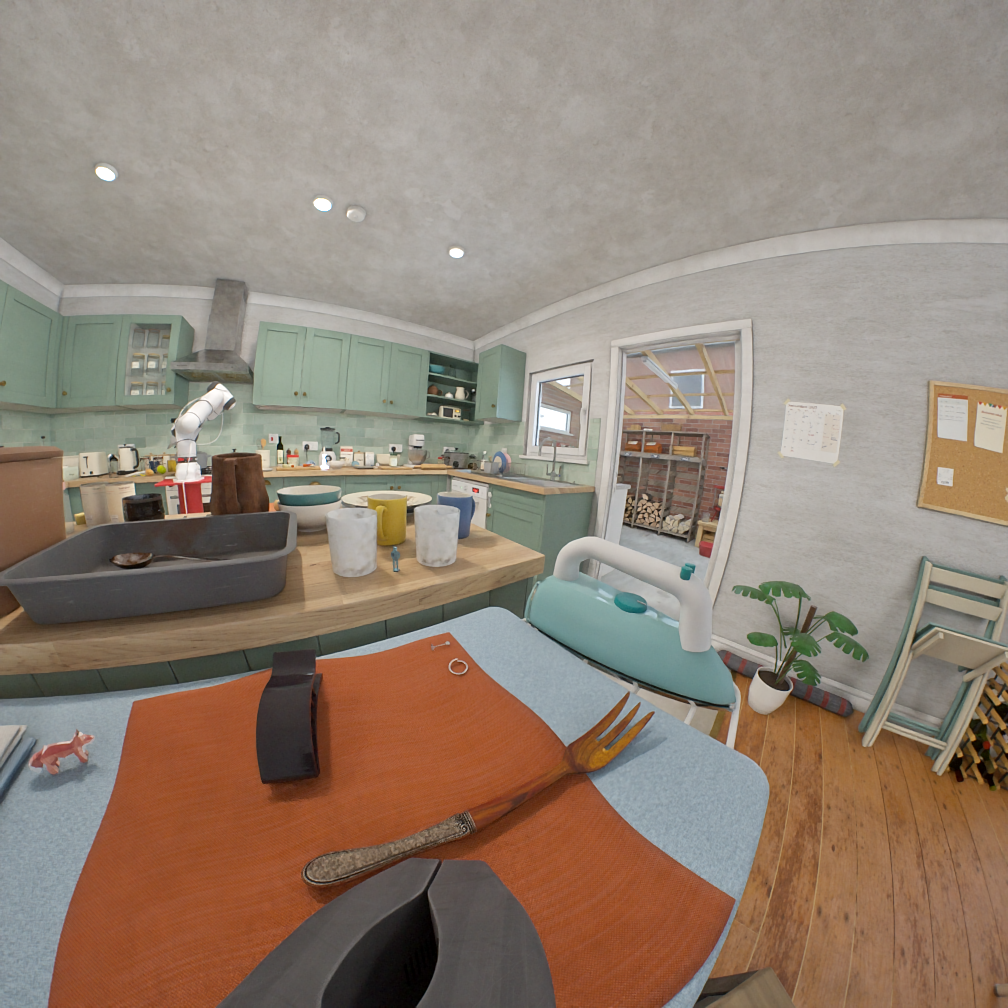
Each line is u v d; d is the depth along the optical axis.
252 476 0.455
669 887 0.064
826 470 0.882
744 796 0.104
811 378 0.883
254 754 0.124
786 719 0.759
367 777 0.134
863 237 0.456
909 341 0.455
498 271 1.713
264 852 0.067
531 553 0.536
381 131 0.595
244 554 0.381
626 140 0.590
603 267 1.515
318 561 0.408
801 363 0.908
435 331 2.840
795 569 1.014
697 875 0.066
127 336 0.965
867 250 0.472
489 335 2.917
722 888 0.054
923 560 0.488
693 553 3.255
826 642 0.842
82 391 0.824
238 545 0.399
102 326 0.812
